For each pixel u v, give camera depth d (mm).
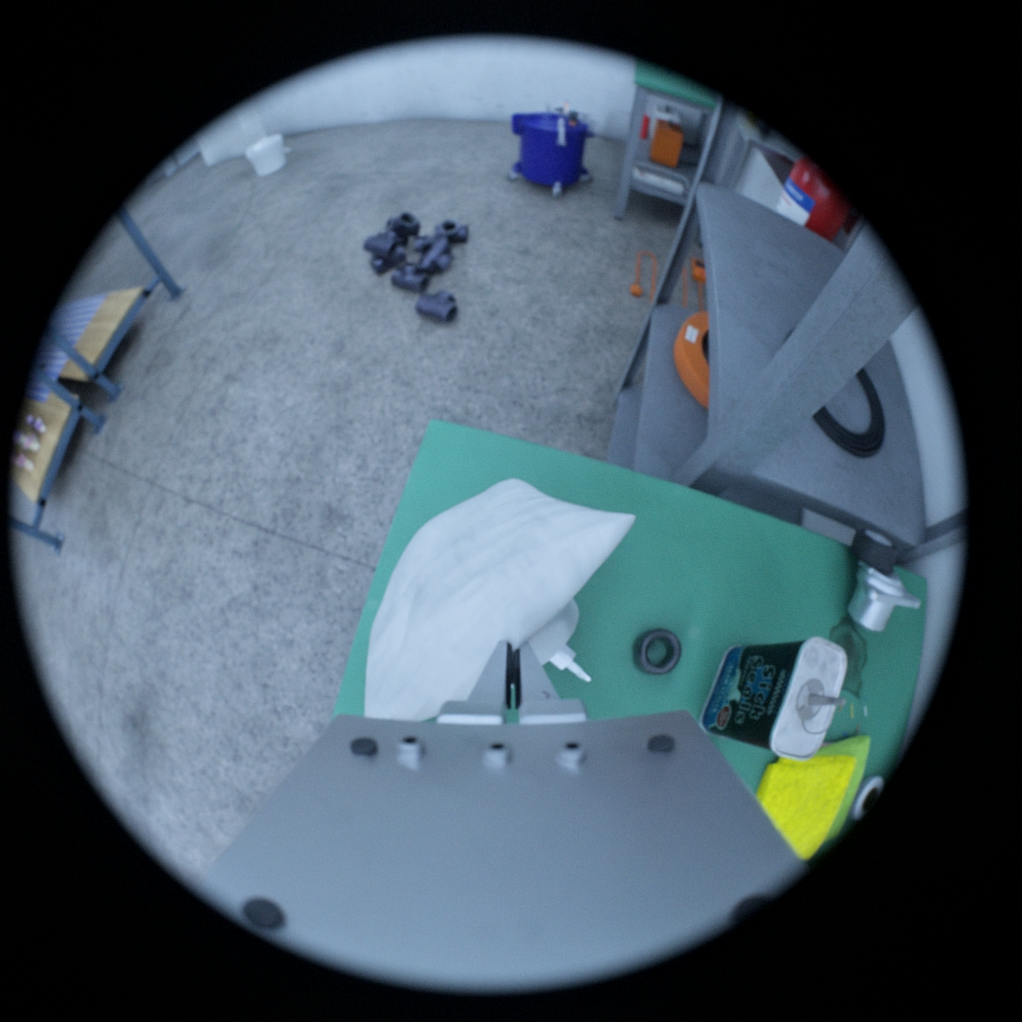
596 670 298
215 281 1534
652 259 1462
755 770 263
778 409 246
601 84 1447
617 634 305
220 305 1473
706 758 70
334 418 1268
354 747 79
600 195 1612
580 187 1634
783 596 306
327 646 1076
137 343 1466
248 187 1847
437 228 1432
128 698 1006
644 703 289
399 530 331
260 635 1084
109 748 937
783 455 343
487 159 1737
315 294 1439
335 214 1616
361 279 1449
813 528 647
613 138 1852
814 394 215
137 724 980
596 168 1709
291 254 1537
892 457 342
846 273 140
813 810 224
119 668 1037
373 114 1949
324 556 1146
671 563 318
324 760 75
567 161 1417
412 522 333
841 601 300
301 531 1168
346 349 1346
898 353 398
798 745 178
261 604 1109
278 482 1214
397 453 1227
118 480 1247
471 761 79
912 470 336
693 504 331
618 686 293
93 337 1241
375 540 1156
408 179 1688
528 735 89
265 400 1302
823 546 316
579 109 1696
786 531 322
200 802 913
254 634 1084
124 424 1323
